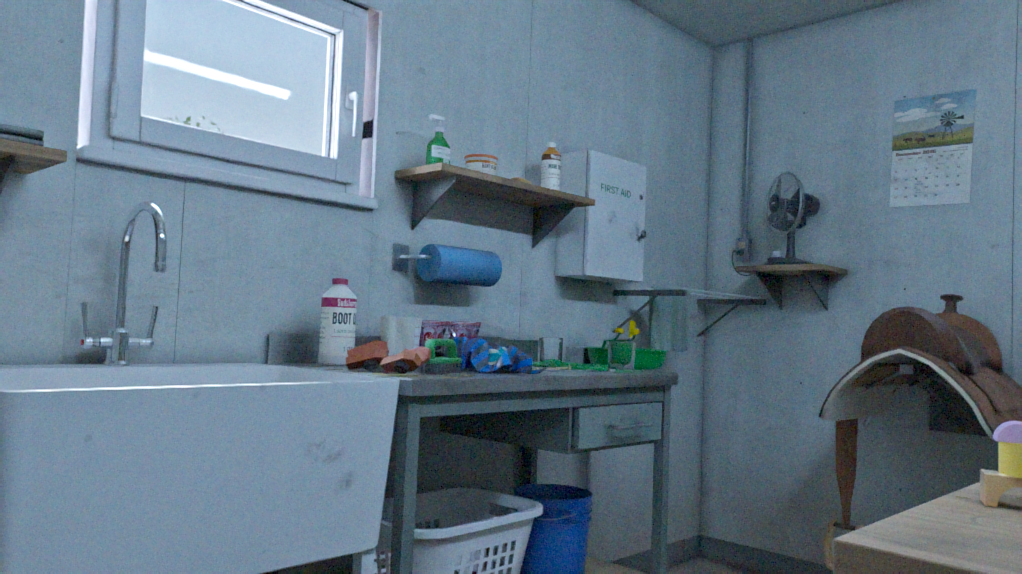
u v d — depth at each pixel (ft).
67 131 5.733
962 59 10.018
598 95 10.290
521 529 6.942
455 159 8.453
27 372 5.184
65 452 3.851
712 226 12.245
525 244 9.251
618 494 10.552
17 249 5.504
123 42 6.023
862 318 10.617
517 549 6.943
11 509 3.714
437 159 7.688
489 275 8.131
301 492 4.798
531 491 8.327
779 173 11.554
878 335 8.609
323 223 7.257
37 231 5.591
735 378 11.814
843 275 10.825
